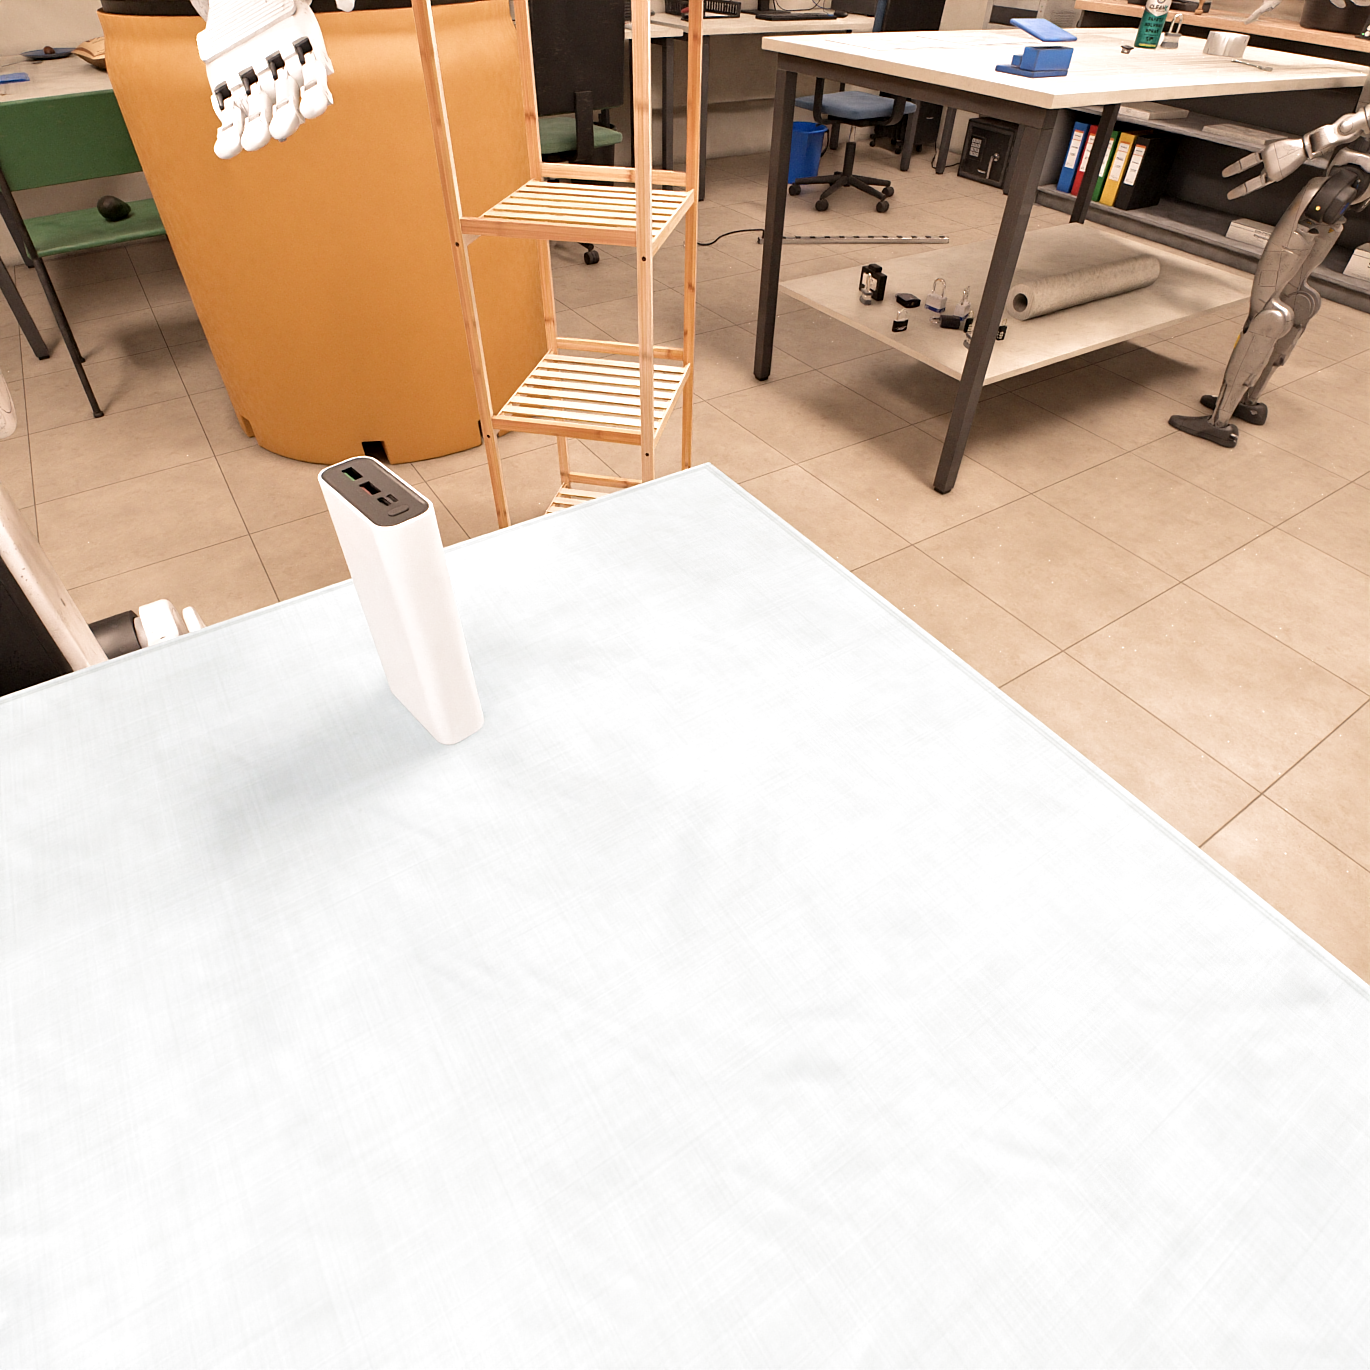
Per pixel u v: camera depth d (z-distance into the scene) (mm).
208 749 448
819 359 2698
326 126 1599
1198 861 409
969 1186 302
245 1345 262
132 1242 281
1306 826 1361
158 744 450
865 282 2300
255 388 2038
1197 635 1718
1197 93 1646
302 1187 297
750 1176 304
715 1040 341
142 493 2036
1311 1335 267
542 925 377
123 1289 271
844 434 2323
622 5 2813
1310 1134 315
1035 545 1945
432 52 1044
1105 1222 293
